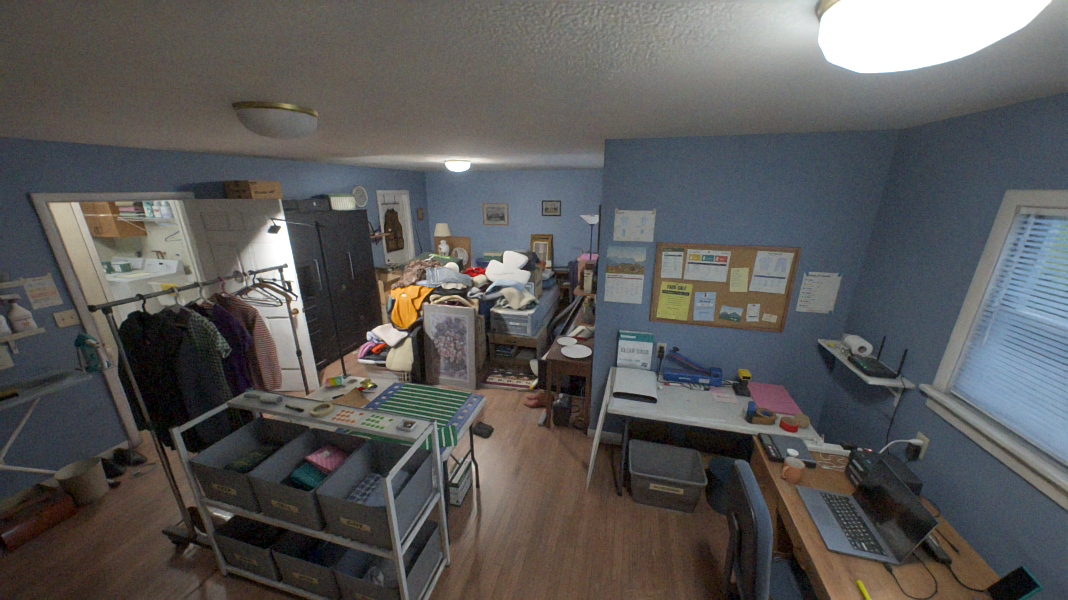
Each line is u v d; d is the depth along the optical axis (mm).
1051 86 1193
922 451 1729
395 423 1804
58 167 2563
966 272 1583
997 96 1322
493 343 4593
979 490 1453
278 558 1858
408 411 2300
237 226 3367
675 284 2609
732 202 2374
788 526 1611
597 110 1553
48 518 2323
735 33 783
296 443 1959
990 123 1528
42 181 2499
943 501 1606
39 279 2519
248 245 3429
